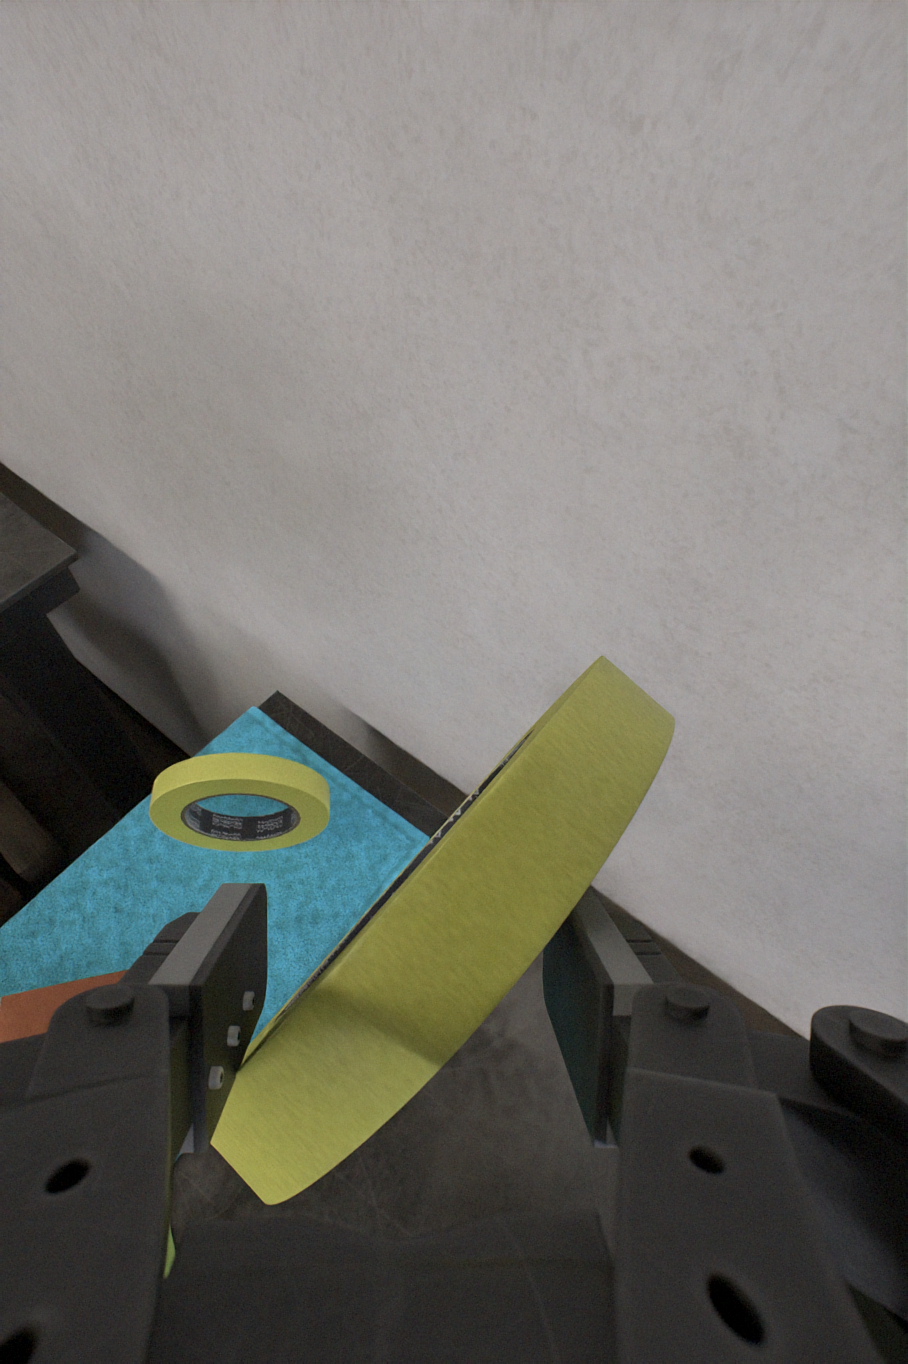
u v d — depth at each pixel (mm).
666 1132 51
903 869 344
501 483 352
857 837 351
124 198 396
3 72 400
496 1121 447
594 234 241
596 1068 86
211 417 498
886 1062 68
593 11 205
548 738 107
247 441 487
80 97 369
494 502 365
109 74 345
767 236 207
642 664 373
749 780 378
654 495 298
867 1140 67
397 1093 91
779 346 226
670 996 77
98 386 586
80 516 869
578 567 356
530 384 302
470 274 284
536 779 102
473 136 245
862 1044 70
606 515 322
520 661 446
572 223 243
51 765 1602
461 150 251
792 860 398
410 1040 91
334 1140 95
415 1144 439
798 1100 69
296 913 520
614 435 291
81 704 951
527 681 456
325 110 276
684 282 232
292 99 283
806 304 212
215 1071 86
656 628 349
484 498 368
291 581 592
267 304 378
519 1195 423
